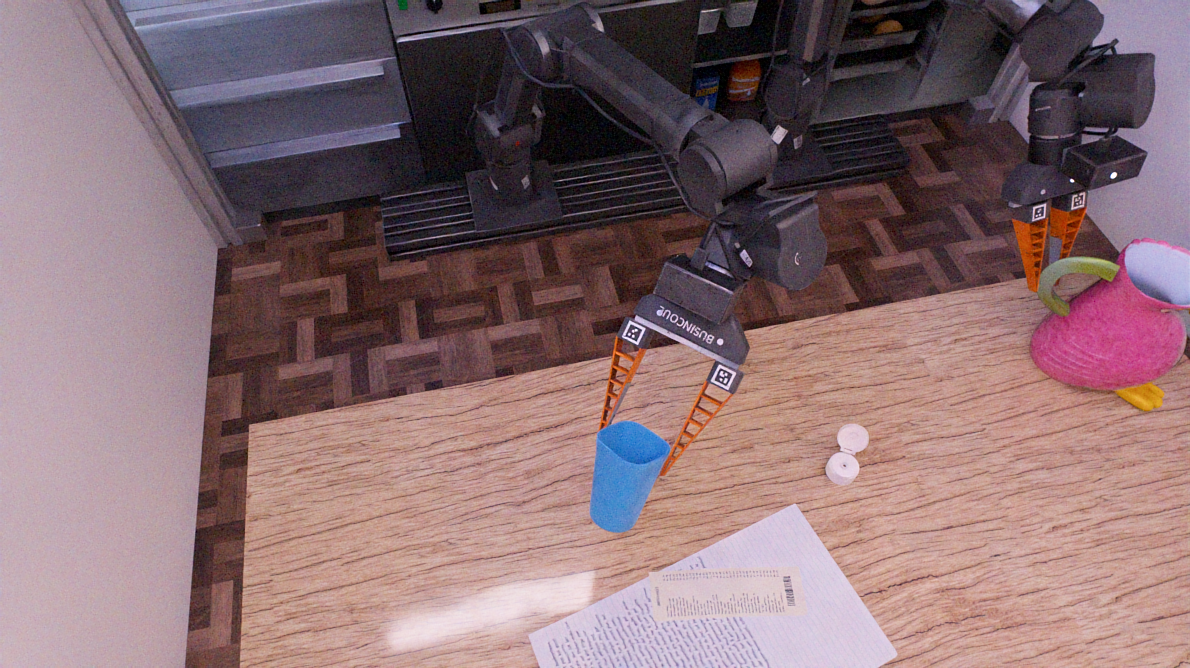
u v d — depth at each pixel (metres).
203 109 1.905
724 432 1.005
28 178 0.716
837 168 1.236
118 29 0.892
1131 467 0.967
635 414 1.022
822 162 1.236
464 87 2.008
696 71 2.383
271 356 1.086
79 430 0.724
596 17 0.815
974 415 1.014
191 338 1.035
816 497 0.950
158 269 0.970
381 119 2.051
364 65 1.909
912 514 0.935
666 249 1.193
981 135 1.338
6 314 0.646
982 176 1.279
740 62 2.412
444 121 2.082
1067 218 0.932
